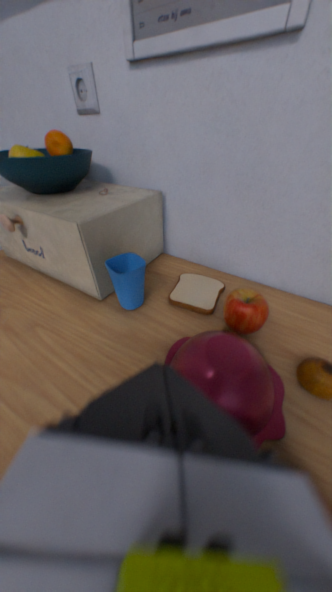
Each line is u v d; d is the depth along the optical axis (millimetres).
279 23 260
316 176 330
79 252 356
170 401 86
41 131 616
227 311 337
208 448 66
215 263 529
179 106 382
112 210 365
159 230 525
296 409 260
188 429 77
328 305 412
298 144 321
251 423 223
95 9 373
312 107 293
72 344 338
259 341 342
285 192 364
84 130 528
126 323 374
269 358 317
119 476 50
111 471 51
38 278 488
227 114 349
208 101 354
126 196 439
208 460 60
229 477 57
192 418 81
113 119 468
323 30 254
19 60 522
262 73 301
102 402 74
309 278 421
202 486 53
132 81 403
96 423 64
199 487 53
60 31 428
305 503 57
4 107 648
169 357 314
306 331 359
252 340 344
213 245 503
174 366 273
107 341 343
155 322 376
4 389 280
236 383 220
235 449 69
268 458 69
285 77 291
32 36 468
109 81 427
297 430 242
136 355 322
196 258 554
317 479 208
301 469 214
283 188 362
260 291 447
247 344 260
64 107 524
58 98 519
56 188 439
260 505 54
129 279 342
